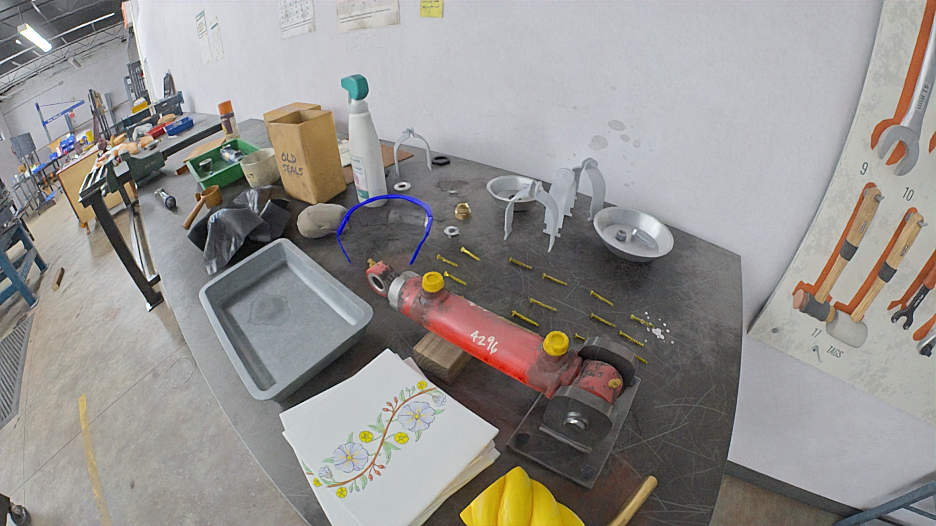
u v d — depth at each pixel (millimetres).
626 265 524
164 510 744
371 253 569
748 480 794
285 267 539
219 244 541
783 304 508
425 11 726
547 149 765
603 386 273
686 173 580
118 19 5345
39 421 801
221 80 1761
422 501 234
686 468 259
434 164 842
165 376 1264
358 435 283
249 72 1451
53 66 5309
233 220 533
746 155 473
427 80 857
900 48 146
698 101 489
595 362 297
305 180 676
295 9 985
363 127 588
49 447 721
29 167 3127
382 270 413
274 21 1101
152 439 979
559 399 272
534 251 560
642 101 564
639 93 559
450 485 258
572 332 426
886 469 347
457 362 368
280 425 323
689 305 444
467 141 896
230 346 361
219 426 1109
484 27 673
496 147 851
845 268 372
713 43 408
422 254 563
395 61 881
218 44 1543
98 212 1188
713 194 560
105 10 3889
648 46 493
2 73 2806
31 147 3411
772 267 525
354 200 716
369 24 848
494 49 695
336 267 542
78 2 2882
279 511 870
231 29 1358
